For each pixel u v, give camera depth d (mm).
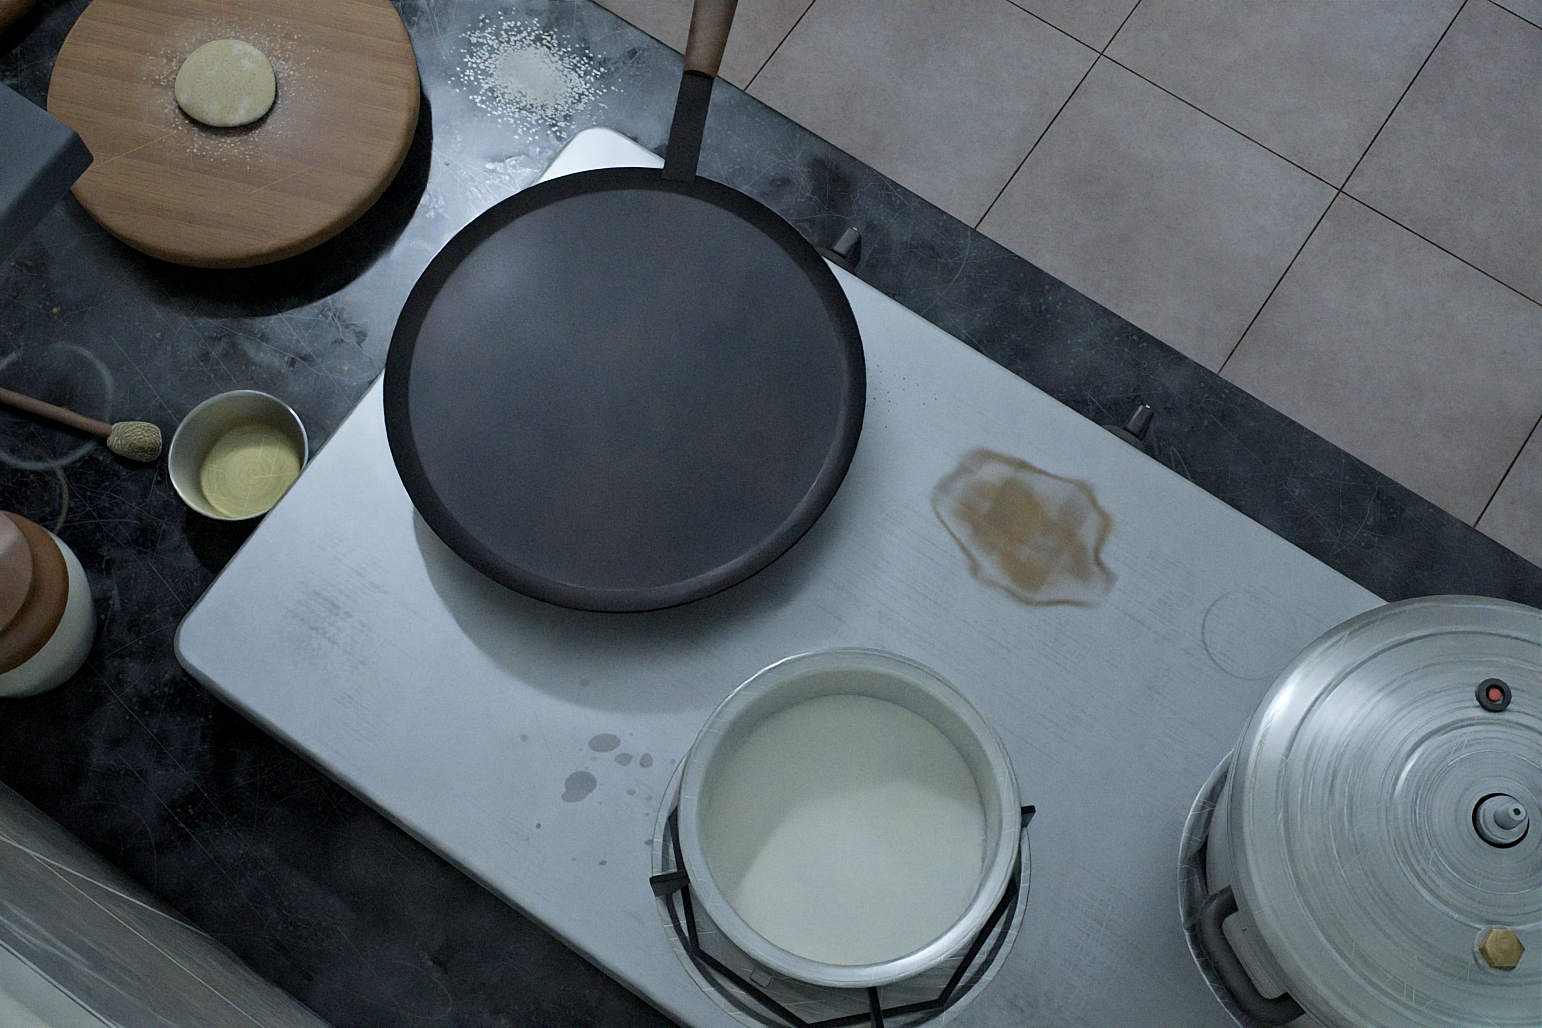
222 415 1203
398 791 1065
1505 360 2140
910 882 972
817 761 991
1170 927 1039
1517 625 898
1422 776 862
